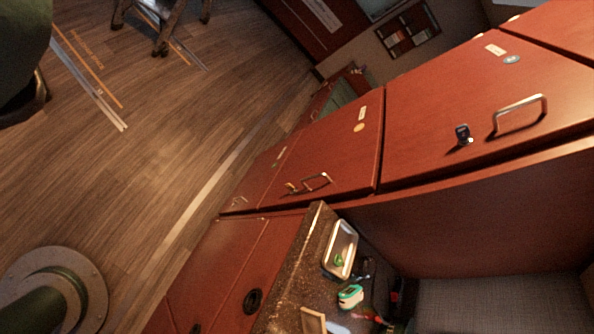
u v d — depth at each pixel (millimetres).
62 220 531
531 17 250
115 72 863
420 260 452
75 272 481
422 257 436
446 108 339
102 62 809
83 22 727
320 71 2288
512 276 330
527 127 170
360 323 367
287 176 693
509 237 252
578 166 117
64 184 576
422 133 351
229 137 1318
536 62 197
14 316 175
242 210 768
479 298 366
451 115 315
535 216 194
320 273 340
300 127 1478
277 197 625
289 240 416
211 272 543
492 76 277
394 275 536
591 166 106
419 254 429
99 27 805
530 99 158
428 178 290
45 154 532
